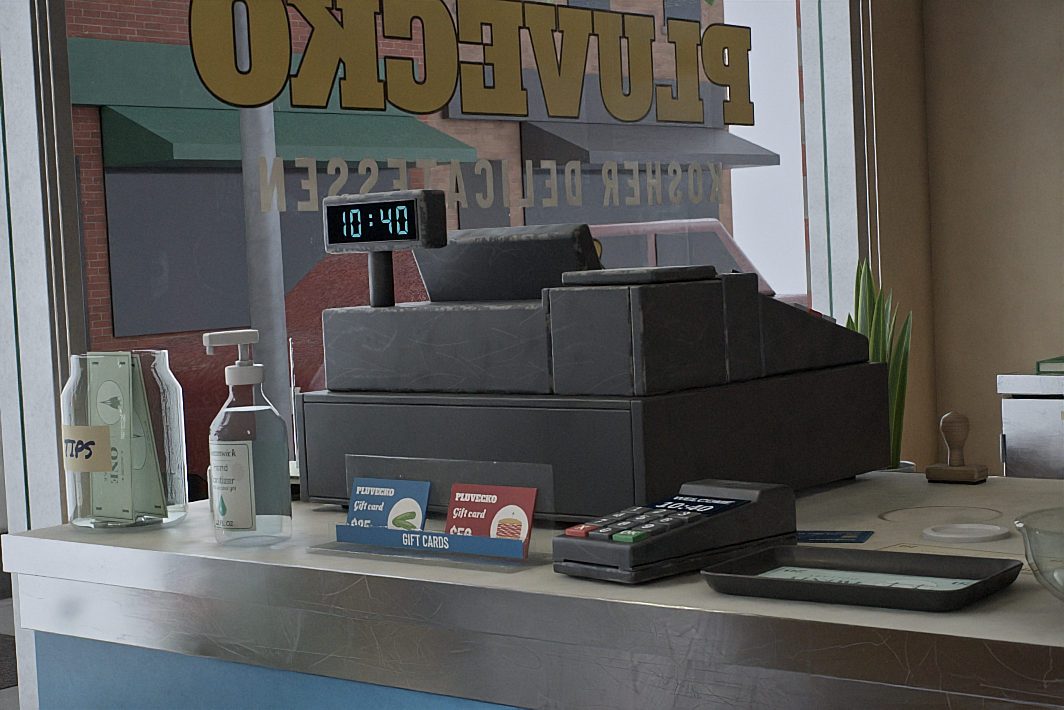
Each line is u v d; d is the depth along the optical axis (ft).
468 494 4.689
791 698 3.805
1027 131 11.883
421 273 5.932
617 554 4.174
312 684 4.803
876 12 11.803
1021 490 5.406
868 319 10.330
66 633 5.408
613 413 4.907
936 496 5.367
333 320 5.683
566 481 5.028
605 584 4.219
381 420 5.466
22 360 7.051
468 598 4.300
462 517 4.682
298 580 4.672
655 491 4.890
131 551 5.102
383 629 4.558
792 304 5.614
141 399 5.480
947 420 5.607
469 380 5.339
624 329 4.965
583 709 4.165
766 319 5.405
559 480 5.044
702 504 4.455
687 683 3.973
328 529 5.293
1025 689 3.415
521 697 4.283
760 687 3.852
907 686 3.573
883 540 4.641
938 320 12.389
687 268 5.124
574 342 5.079
